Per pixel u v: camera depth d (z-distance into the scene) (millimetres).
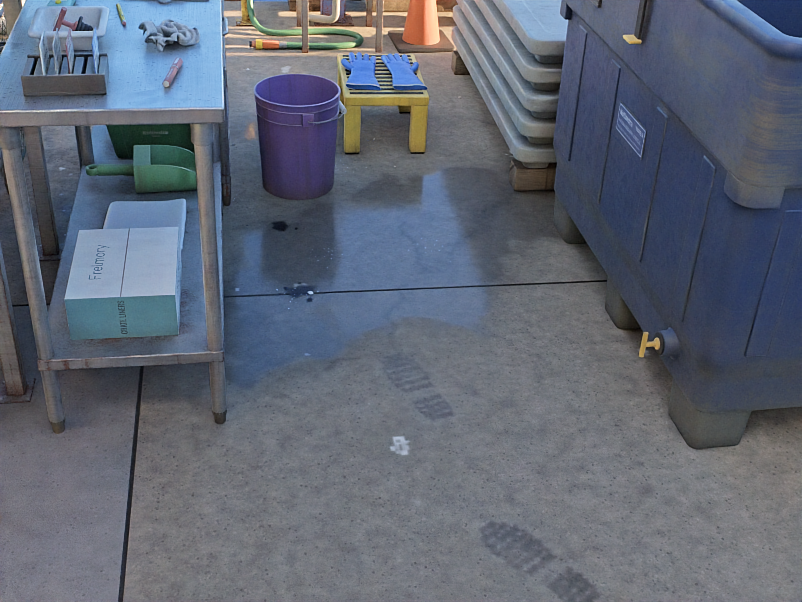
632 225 2906
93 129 3892
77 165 3907
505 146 4227
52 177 3817
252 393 2826
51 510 2431
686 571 2366
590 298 3304
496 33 4009
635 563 2379
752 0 3395
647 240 2811
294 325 3103
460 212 3741
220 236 3055
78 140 3483
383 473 2588
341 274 3354
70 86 2214
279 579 2291
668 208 2667
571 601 2278
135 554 2331
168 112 2199
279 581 2286
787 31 3473
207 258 2439
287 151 3647
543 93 3680
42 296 2438
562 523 2474
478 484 2571
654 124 2708
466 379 2923
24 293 3177
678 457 2690
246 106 4440
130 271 2648
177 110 2200
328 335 3069
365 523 2443
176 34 2484
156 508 2452
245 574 2298
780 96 2123
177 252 2738
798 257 2382
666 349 2696
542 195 3881
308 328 3094
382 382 2894
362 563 2340
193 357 2581
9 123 2161
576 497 2549
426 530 2434
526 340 3095
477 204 3798
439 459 2641
